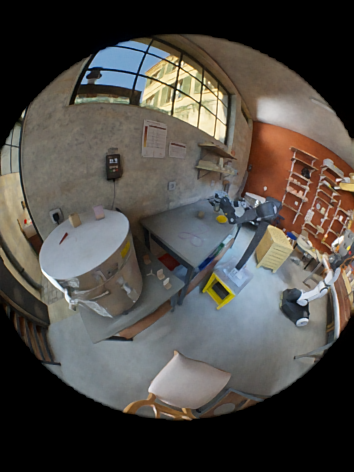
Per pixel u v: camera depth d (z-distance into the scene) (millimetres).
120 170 585
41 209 274
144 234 961
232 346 578
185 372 241
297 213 1875
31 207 208
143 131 532
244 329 728
